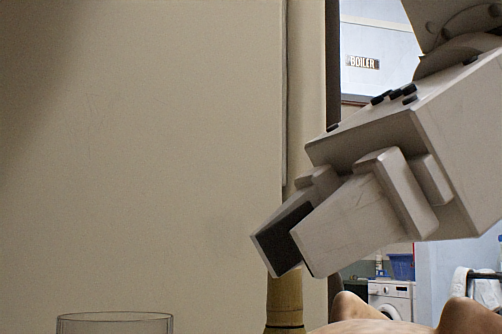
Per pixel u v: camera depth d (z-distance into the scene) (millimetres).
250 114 703
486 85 252
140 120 658
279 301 488
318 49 744
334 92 780
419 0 321
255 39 716
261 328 676
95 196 632
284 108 734
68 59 640
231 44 705
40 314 600
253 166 696
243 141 696
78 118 636
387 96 311
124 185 644
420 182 242
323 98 740
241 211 685
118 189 641
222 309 664
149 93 665
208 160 679
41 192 615
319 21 749
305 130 724
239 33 710
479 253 4401
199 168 674
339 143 281
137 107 659
